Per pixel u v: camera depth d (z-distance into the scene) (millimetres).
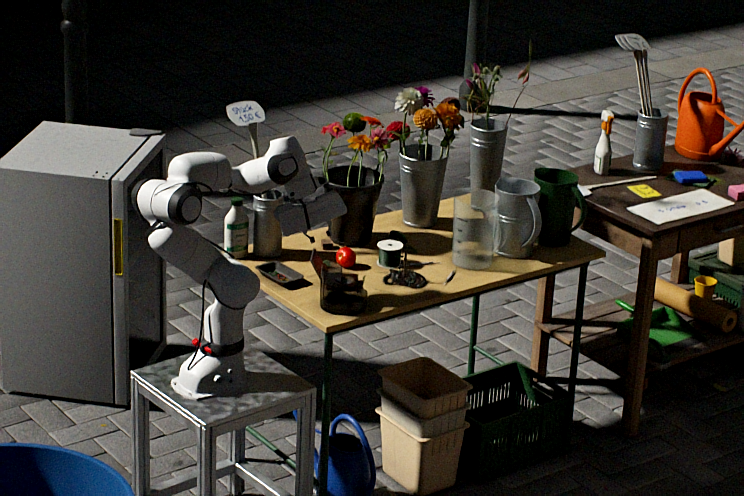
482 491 5541
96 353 5871
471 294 5271
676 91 9542
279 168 4878
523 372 5894
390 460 5561
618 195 5820
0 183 5683
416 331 6609
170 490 5233
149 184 4647
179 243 4652
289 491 5490
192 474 5296
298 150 4958
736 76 9839
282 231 4994
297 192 4962
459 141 8619
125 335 5822
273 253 5352
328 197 4987
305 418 4993
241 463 5370
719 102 6119
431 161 5508
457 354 6438
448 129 5565
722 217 5715
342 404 6038
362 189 5353
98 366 5889
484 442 5522
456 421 5434
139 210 4673
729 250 6541
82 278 5766
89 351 5873
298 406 4961
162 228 4639
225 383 4926
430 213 5610
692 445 5877
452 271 5306
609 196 5808
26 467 4179
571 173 5546
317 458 5509
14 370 5958
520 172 8249
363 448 5337
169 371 5030
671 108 9254
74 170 5664
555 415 5699
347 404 6040
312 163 8240
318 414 5966
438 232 5608
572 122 8970
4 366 5959
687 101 6162
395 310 5062
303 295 5116
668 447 5857
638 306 5719
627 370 5830
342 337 6526
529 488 5571
